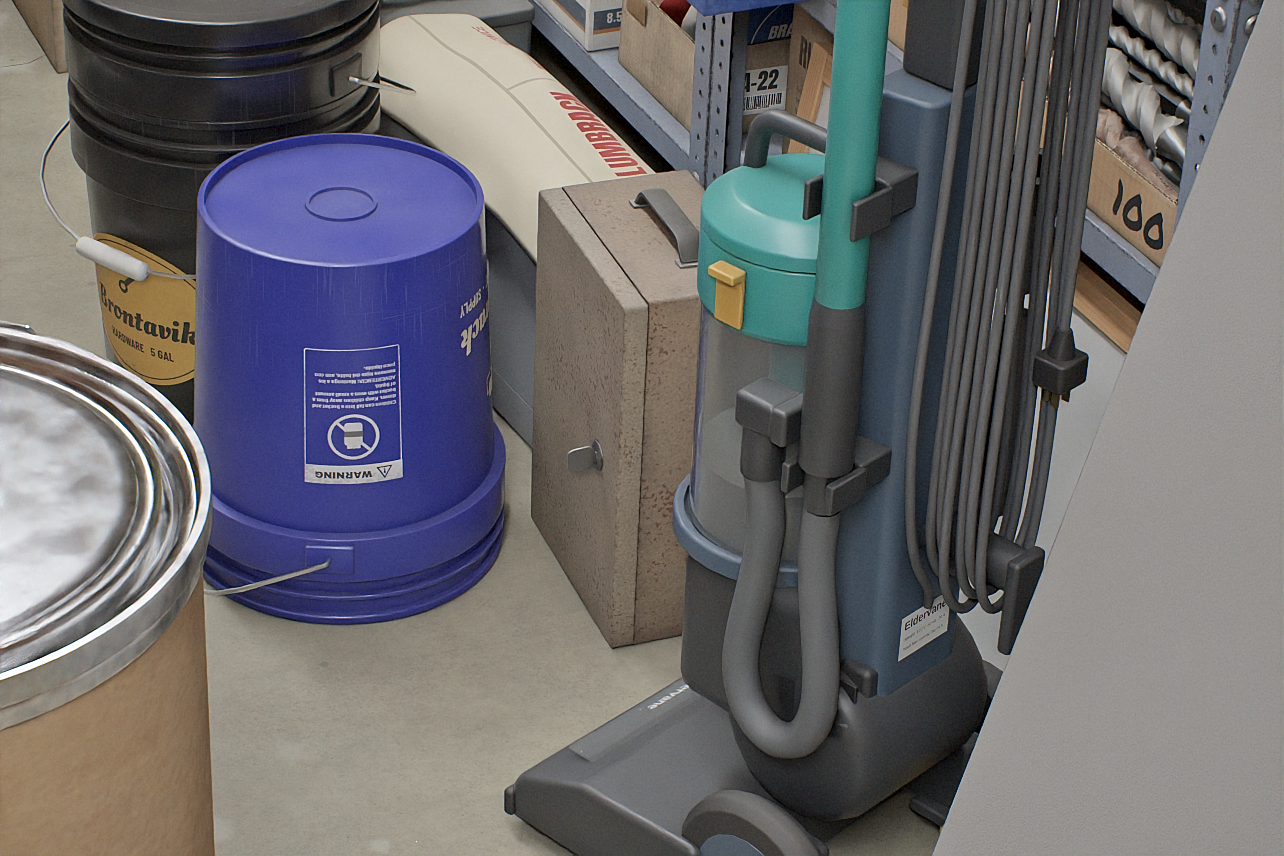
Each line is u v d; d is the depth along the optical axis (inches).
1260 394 77.09
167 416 77.37
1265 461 76.83
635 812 100.10
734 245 91.57
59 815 71.06
